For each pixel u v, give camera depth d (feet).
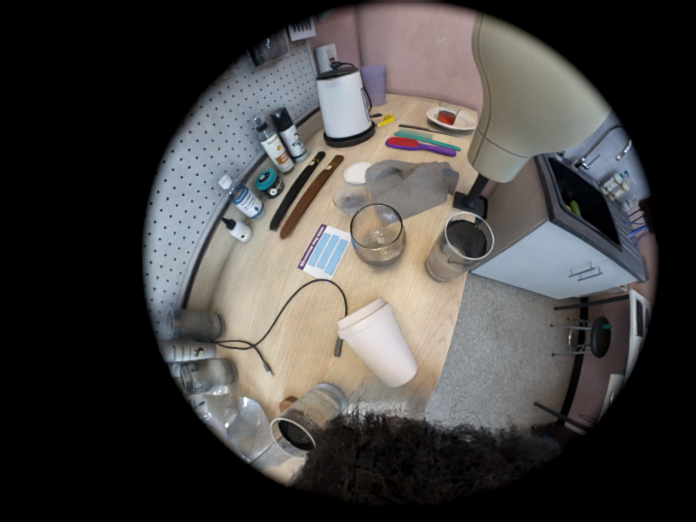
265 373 0.736
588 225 1.266
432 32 0.941
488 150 0.615
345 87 0.900
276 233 1.080
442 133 1.522
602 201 1.580
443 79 1.588
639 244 1.710
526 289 3.830
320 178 1.185
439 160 1.354
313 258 1.012
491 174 0.711
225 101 0.458
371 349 0.623
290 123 0.983
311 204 1.167
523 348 3.286
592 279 1.937
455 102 1.891
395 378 0.624
